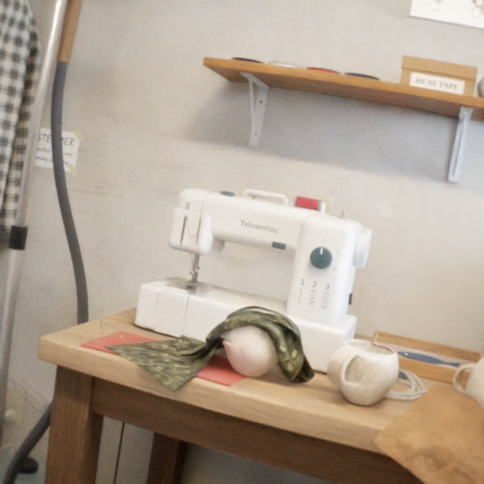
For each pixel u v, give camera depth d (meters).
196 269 1.334
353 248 1.181
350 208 1.577
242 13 1.623
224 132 1.654
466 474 0.889
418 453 0.911
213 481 1.715
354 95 1.494
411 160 1.530
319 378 1.147
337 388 1.104
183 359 1.108
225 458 1.701
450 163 1.504
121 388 1.089
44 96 1.387
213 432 1.048
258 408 0.990
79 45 1.756
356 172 1.568
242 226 1.238
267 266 1.642
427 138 1.516
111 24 1.726
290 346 1.060
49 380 1.839
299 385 1.087
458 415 0.968
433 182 1.518
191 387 1.018
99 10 1.734
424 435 0.925
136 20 1.705
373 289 1.572
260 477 1.677
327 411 0.977
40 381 1.848
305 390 1.064
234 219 1.242
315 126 1.589
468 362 1.440
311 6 1.574
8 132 1.685
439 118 1.505
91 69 1.749
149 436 1.759
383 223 1.557
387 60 1.531
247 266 1.656
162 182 1.707
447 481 0.893
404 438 0.924
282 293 1.635
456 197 1.505
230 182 1.657
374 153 1.553
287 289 1.631
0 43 1.604
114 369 1.054
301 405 0.986
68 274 1.800
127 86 1.721
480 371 1.112
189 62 1.670
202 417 1.051
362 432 0.947
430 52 1.501
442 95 1.311
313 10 1.573
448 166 1.506
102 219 1.762
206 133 1.667
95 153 1.757
